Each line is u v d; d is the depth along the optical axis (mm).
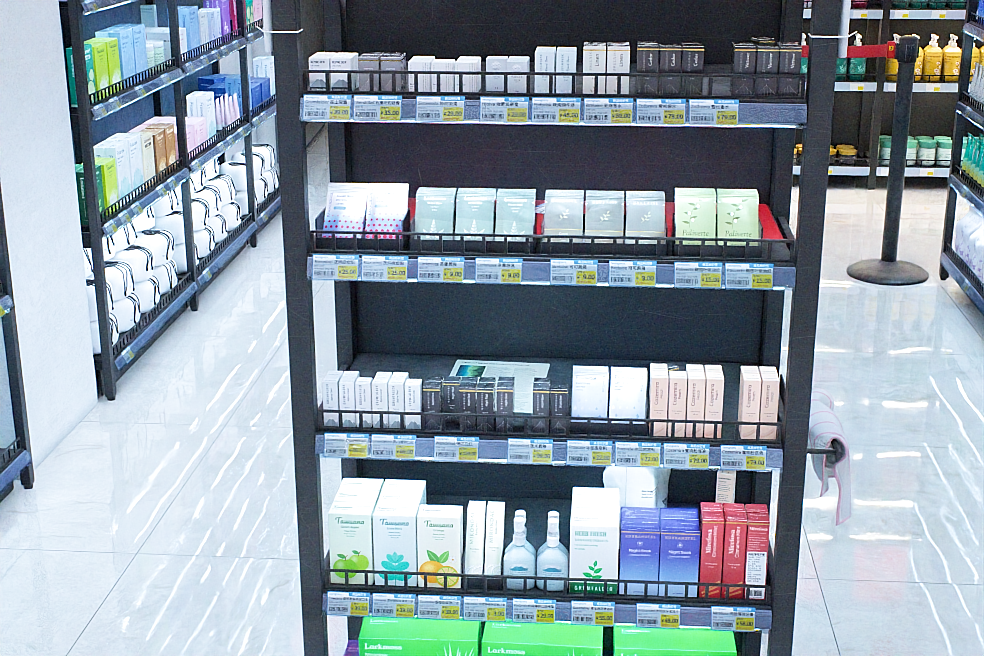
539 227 2260
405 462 2625
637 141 2400
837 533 3430
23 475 3656
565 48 2048
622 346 2519
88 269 4313
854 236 6154
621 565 2261
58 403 3940
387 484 2377
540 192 2441
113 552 3337
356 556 2294
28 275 3714
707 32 2333
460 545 2277
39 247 3781
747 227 2107
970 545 3369
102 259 4146
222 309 5152
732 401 2326
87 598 3128
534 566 2285
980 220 5245
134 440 3984
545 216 2139
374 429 2200
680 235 2114
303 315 2138
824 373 4504
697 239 2062
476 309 2519
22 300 3679
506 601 2264
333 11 2341
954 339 4824
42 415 3830
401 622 2396
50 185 3846
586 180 2428
